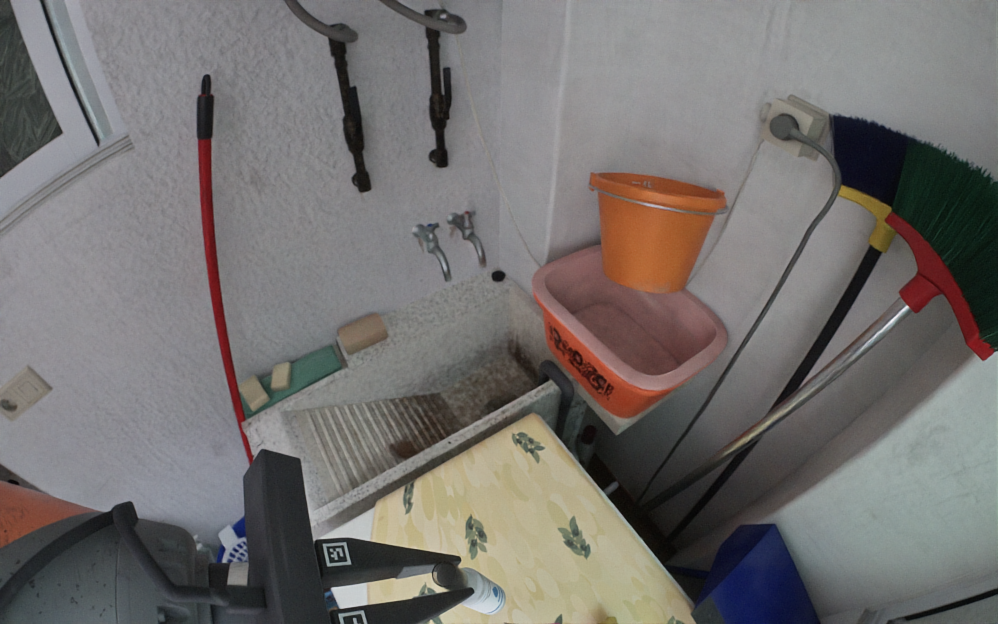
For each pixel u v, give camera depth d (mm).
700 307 787
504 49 625
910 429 332
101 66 271
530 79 624
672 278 626
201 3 303
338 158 638
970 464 269
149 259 530
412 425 1024
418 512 643
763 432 529
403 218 824
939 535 321
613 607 564
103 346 557
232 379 728
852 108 358
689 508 1192
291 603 148
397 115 638
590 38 521
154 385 695
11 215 312
